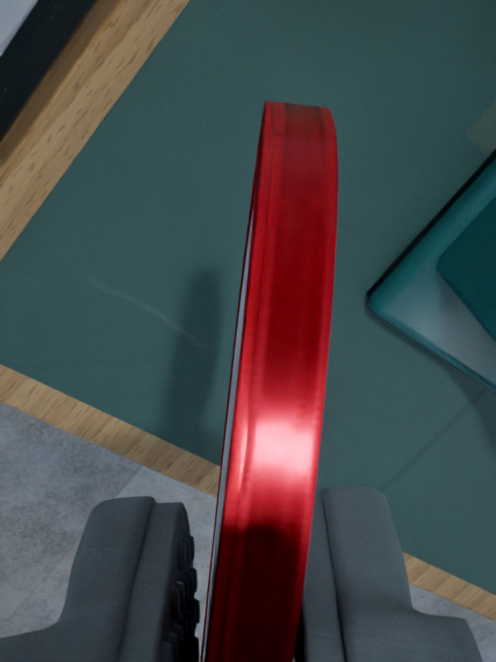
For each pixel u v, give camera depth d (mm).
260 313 77
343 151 267
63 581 1631
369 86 257
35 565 1592
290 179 85
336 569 86
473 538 385
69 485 1509
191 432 312
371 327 306
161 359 292
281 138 90
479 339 305
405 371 322
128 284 273
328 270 79
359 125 263
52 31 276
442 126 270
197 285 280
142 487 1553
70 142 245
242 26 239
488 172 274
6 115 275
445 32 254
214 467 325
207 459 321
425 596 1931
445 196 285
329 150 89
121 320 280
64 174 249
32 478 1480
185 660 94
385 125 265
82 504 1540
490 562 397
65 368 285
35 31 294
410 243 291
